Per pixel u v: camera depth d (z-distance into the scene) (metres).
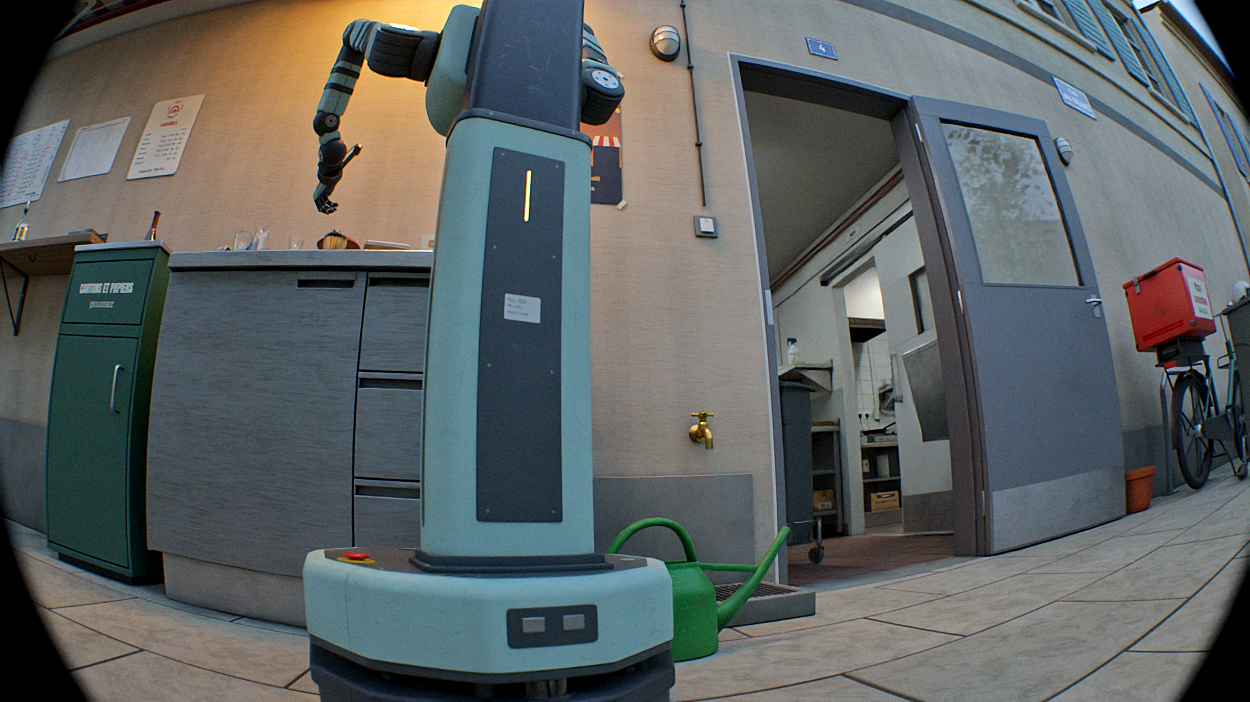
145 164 1.700
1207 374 2.124
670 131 2.172
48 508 0.979
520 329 0.734
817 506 4.533
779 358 5.879
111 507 1.060
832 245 4.876
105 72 1.748
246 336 1.216
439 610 0.538
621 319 1.929
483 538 0.647
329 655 0.624
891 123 2.703
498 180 0.769
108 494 1.067
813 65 2.452
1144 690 0.387
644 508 1.765
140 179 1.686
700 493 1.810
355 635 0.537
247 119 1.849
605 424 1.827
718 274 2.043
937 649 0.890
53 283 1.481
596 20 2.273
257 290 1.250
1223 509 1.184
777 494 1.873
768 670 0.954
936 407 2.556
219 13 1.952
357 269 1.425
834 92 2.522
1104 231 2.713
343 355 1.260
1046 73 3.064
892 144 3.663
